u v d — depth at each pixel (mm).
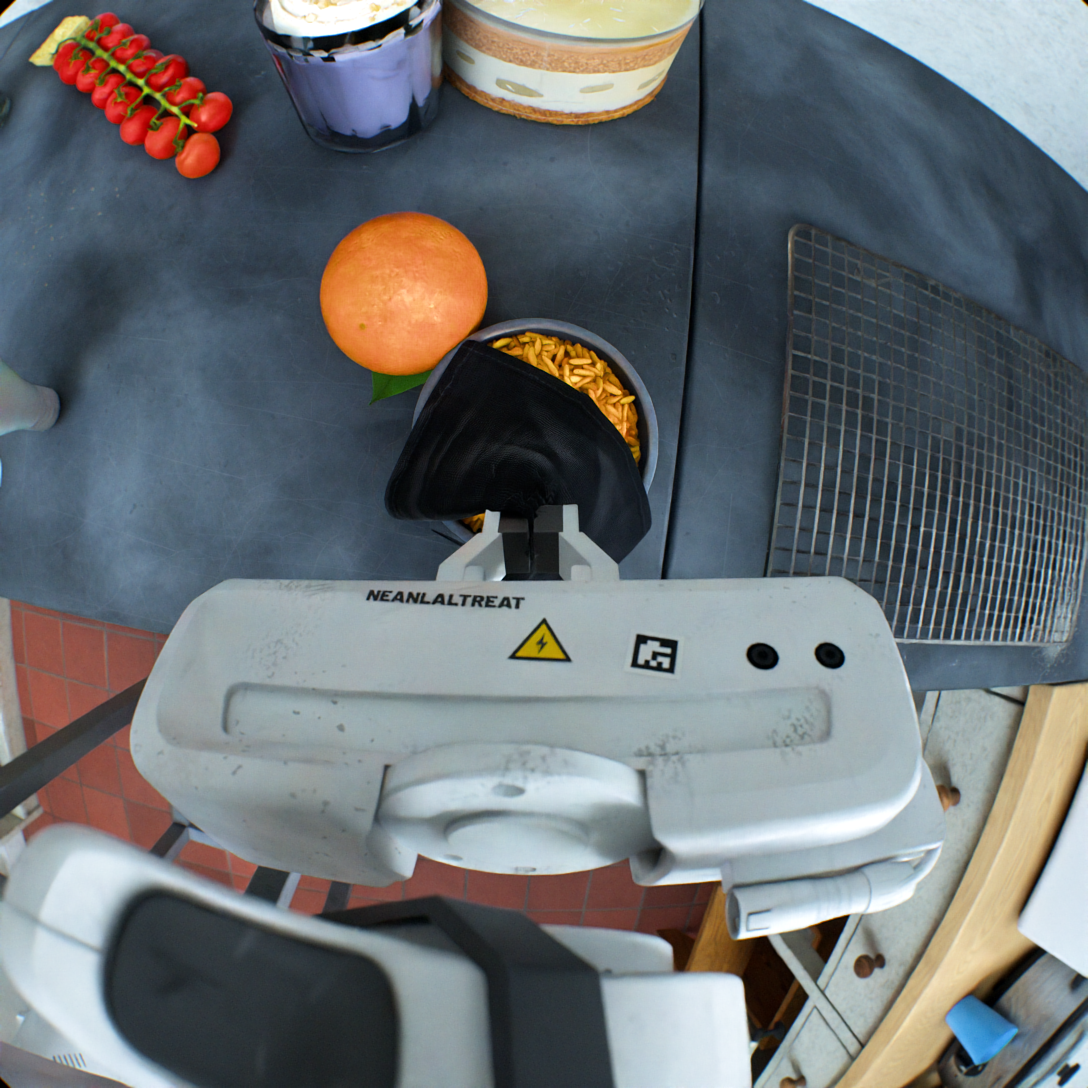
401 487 211
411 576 285
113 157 232
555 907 1271
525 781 93
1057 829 400
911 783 98
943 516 328
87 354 246
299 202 257
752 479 305
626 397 242
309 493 275
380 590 146
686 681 122
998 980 430
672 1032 54
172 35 222
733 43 278
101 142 227
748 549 308
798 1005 860
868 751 104
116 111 209
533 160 272
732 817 97
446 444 214
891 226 305
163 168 240
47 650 1038
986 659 347
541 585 147
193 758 96
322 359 269
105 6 200
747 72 282
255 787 91
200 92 215
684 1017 57
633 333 289
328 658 129
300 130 251
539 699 122
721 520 305
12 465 243
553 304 282
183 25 222
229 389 263
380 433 277
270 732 115
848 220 300
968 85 300
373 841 110
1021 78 250
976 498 332
